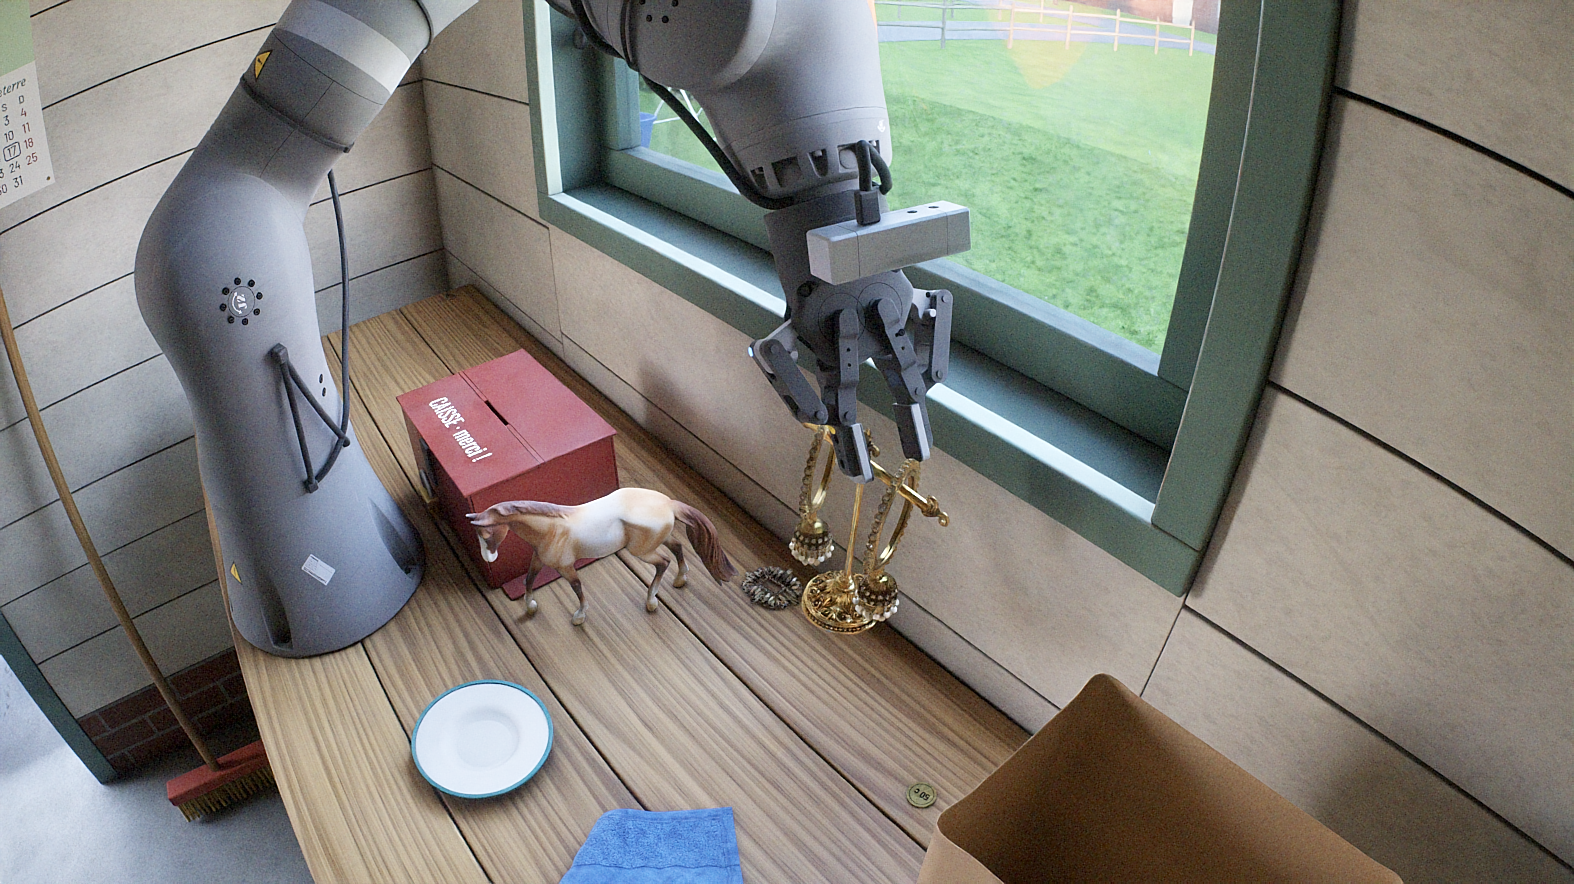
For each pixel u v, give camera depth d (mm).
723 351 827
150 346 1174
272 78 531
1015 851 491
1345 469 370
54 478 1034
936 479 646
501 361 924
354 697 667
